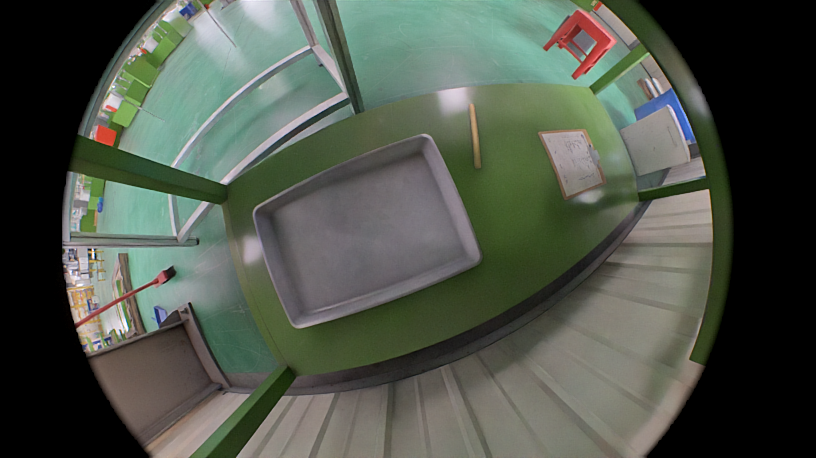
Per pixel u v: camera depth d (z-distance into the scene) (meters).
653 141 0.383
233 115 0.648
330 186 0.429
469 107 0.428
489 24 0.672
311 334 0.418
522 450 0.151
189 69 0.692
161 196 0.636
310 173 0.432
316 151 0.435
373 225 0.426
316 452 0.259
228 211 0.436
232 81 0.660
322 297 0.420
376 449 0.263
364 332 0.418
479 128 0.436
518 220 0.427
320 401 0.512
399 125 0.436
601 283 0.476
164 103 0.680
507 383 0.362
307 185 0.394
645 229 0.468
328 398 0.527
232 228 0.434
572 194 0.427
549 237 0.425
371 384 0.553
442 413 0.353
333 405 0.476
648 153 0.462
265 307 0.420
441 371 0.538
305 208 0.428
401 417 0.379
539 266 0.423
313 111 0.500
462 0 0.688
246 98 0.651
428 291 0.422
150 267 0.618
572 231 0.426
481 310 0.419
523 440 0.174
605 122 0.443
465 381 0.446
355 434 0.335
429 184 0.429
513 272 0.423
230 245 0.432
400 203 0.428
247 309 0.613
